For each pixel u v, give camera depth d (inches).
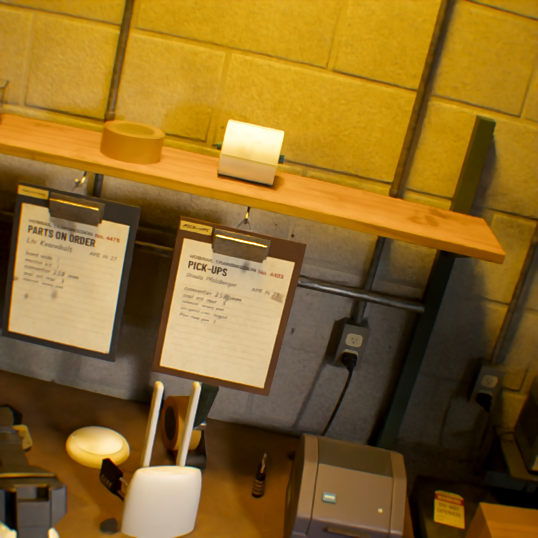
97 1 64.43
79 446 66.33
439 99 66.16
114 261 60.02
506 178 68.07
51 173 69.72
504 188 68.39
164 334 61.93
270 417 77.11
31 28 65.49
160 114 67.54
